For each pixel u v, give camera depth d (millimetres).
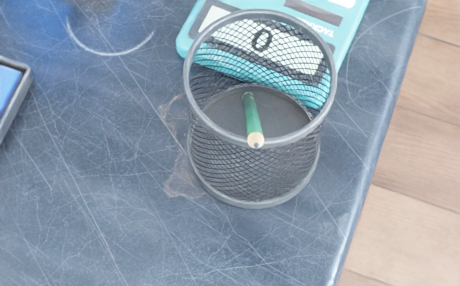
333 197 554
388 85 587
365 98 583
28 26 602
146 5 610
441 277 1368
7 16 606
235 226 546
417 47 1537
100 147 566
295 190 545
